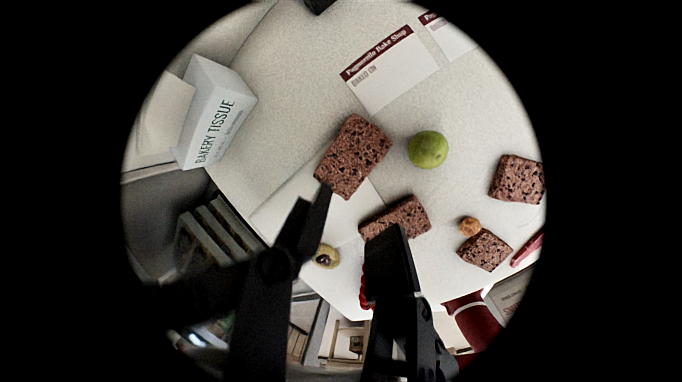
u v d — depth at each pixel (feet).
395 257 0.205
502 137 0.375
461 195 0.514
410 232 0.592
